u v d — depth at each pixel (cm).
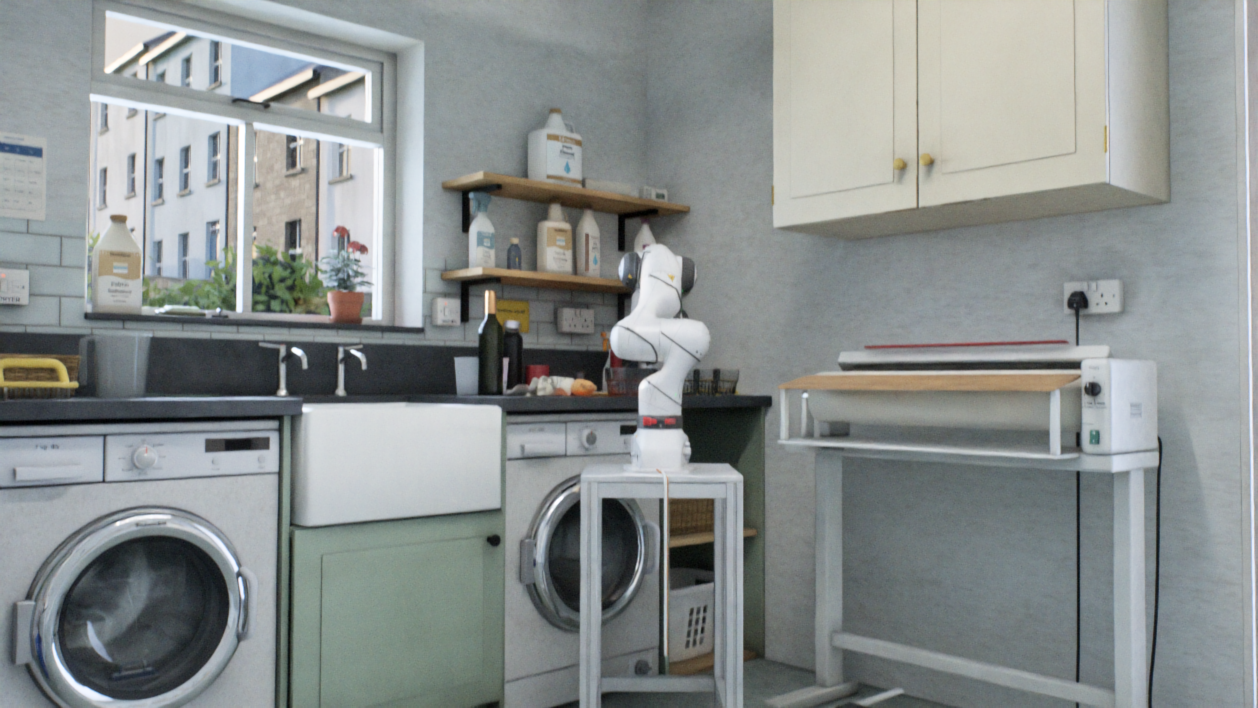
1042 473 287.5
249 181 319.4
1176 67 264.2
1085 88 242.7
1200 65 260.1
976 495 301.9
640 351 266.9
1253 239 254.3
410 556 263.4
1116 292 270.3
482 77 356.5
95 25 291.0
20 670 208.2
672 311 277.2
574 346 381.4
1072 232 282.9
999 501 296.6
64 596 210.0
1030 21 252.7
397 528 261.4
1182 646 260.0
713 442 375.7
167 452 227.7
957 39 267.1
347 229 330.5
